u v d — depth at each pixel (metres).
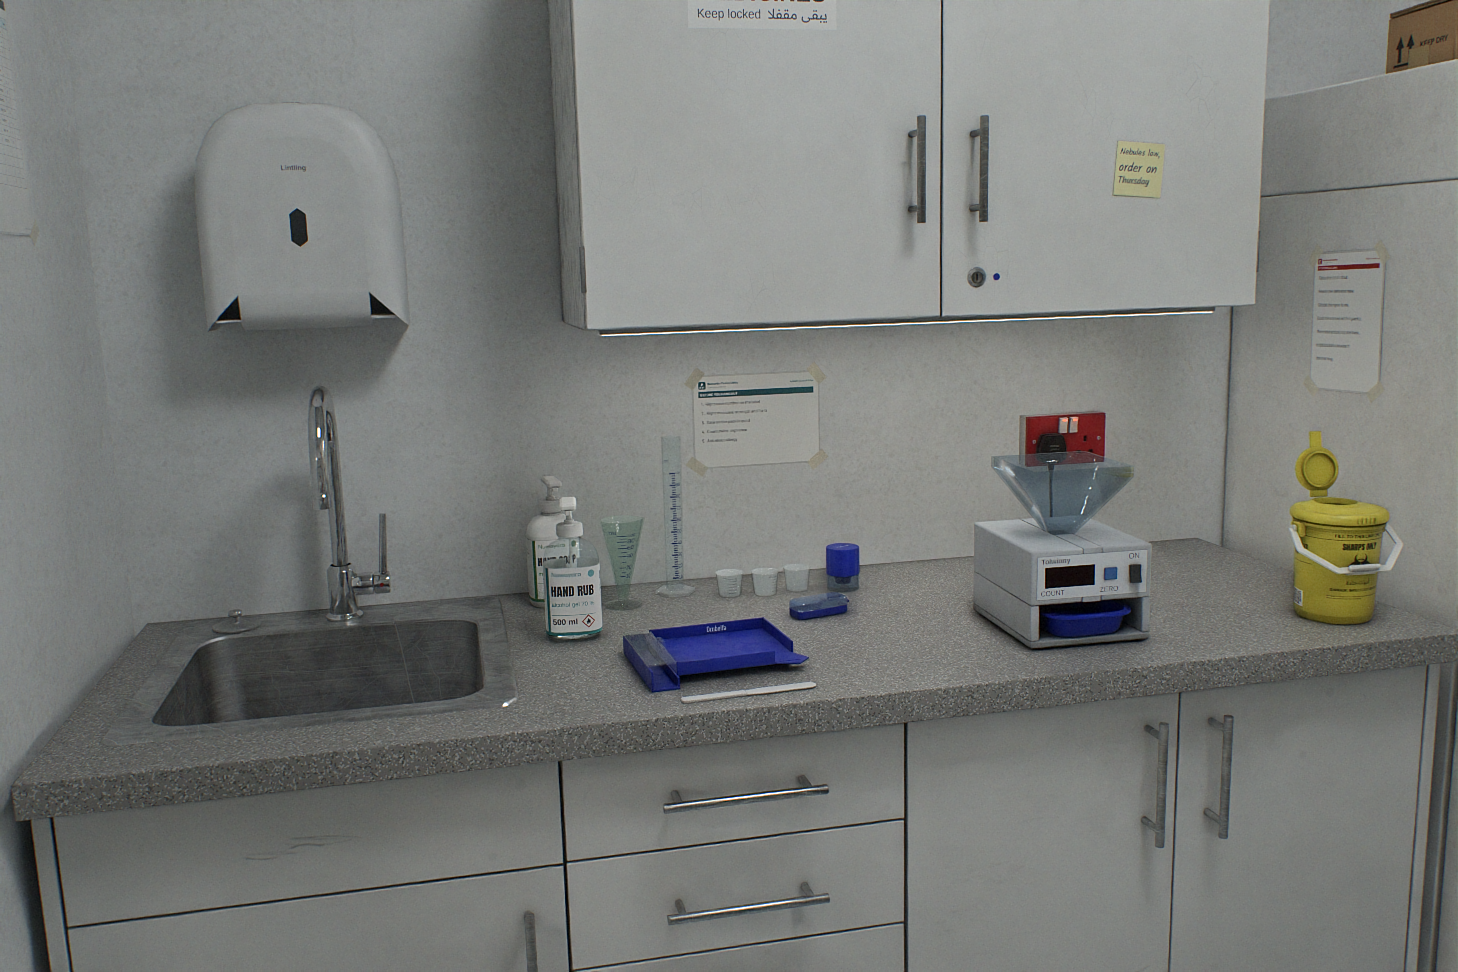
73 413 1.650
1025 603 1.638
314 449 1.638
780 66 1.636
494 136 1.878
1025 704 1.534
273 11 1.783
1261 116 1.801
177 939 1.391
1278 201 2.050
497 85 1.867
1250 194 1.818
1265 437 2.122
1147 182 1.778
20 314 1.469
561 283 1.927
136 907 1.375
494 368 1.935
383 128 1.842
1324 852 1.723
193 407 1.848
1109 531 1.715
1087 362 2.157
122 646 1.812
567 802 1.466
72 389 1.653
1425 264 1.753
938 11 1.671
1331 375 1.951
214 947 1.401
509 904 1.471
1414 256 1.772
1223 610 1.797
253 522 1.894
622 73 1.593
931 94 1.687
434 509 1.951
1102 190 1.766
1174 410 2.210
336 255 1.739
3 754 1.325
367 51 1.819
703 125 1.627
